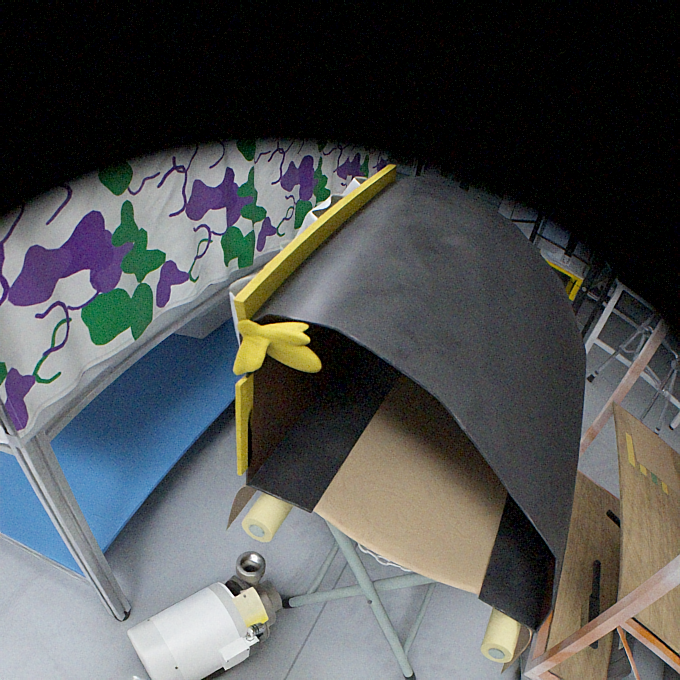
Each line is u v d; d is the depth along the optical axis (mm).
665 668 1046
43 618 1201
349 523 653
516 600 598
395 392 746
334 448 669
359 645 1216
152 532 1303
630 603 662
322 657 1200
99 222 358
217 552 1288
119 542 1288
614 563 1171
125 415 1166
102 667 1164
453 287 363
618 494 1514
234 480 1377
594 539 1195
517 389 404
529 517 427
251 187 521
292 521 1334
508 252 380
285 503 642
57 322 443
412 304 356
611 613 726
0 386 428
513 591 603
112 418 1162
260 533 642
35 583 1236
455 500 687
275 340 369
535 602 599
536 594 604
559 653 916
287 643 1208
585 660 1052
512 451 409
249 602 1038
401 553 653
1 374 417
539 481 430
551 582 574
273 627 1221
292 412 644
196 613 1019
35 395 509
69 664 1162
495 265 374
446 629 1245
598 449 1605
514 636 587
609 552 1184
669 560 766
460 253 365
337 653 1206
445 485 700
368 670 1195
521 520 648
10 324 384
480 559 631
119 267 455
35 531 1026
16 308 370
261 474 644
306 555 1297
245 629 1047
